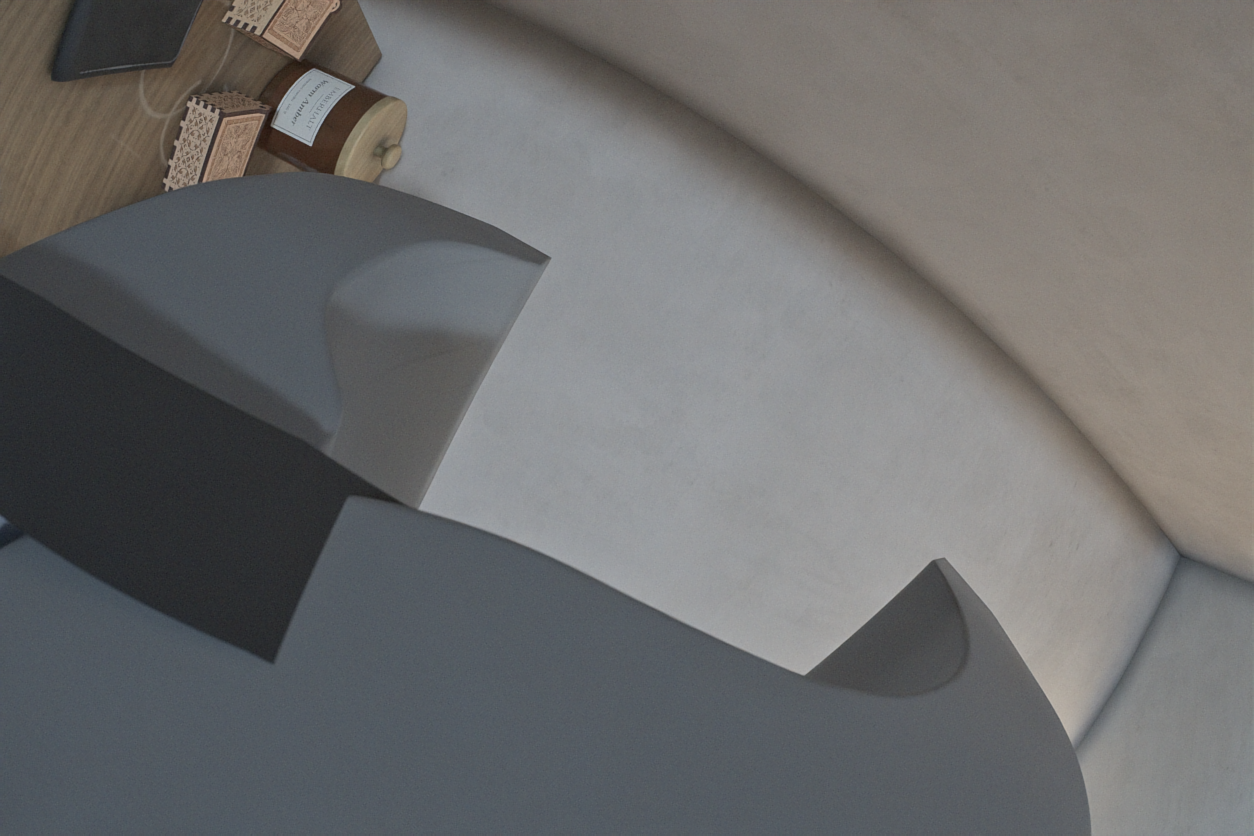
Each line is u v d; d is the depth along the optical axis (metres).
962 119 0.339
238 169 0.309
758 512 0.620
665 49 0.462
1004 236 0.441
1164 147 0.219
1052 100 0.261
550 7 0.466
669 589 0.611
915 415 0.645
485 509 0.565
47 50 0.107
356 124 0.344
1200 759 0.553
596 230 0.553
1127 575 0.795
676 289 0.575
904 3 0.267
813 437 0.622
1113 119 0.235
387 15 0.479
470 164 0.522
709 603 0.623
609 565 0.596
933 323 0.637
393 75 0.492
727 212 0.575
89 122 0.170
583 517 0.585
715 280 0.581
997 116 0.311
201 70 0.242
